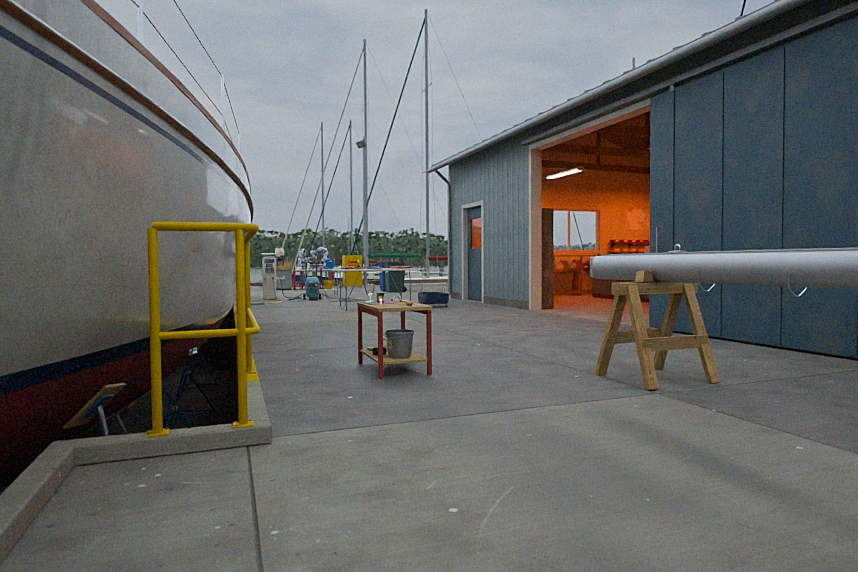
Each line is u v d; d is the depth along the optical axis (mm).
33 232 1892
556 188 13869
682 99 6233
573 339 5973
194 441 2460
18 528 1675
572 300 11959
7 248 1804
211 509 1894
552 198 13837
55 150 1903
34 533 1728
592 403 3276
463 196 12265
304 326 7389
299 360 4801
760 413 3030
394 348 4164
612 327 3949
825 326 4779
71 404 2712
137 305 2766
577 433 2706
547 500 1948
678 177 6312
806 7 4957
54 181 1928
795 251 2931
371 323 7699
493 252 10920
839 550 1592
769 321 5278
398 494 2008
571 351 5177
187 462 2345
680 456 2375
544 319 8066
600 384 3780
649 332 4144
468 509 1882
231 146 3963
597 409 3142
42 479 1936
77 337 2373
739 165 5556
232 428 2528
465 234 12325
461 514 1845
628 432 2715
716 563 1531
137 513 1866
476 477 2162
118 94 2230
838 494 1973
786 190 5091
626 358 4782
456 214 12659
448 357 4900
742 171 5524
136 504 1936
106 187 2224
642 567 1515
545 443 2561
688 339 3786
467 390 3633
